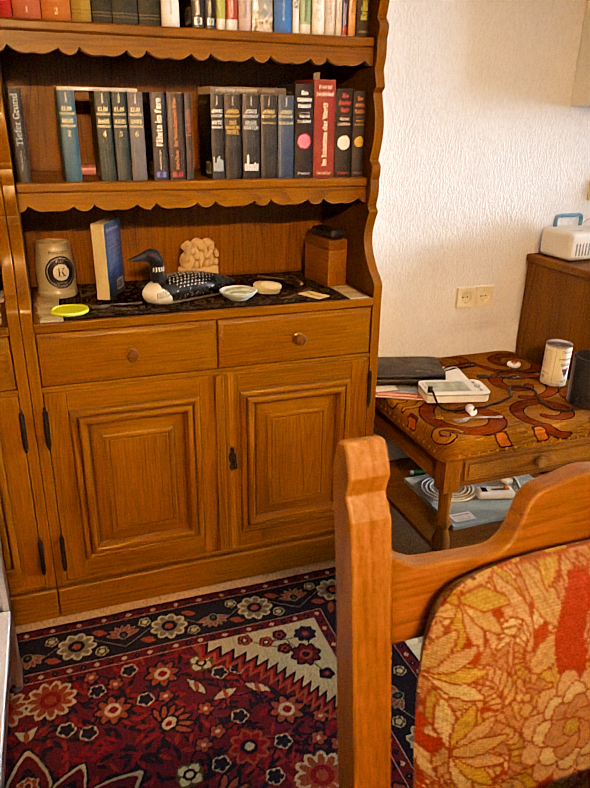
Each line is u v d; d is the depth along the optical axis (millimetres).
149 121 1589
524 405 1976
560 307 2274
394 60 2011
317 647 1746
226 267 2049
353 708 597
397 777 1413
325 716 1550
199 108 1703
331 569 2042
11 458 1655
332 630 1804
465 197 2247
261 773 1416
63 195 1555
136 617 1839
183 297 1743
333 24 1633
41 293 1763
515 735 578
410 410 1931
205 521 1902
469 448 1776
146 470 1775
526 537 625
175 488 1822
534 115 2227
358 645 580
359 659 583
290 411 1860
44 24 1424
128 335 1642
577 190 2384
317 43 1619
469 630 553
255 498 1934
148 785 1388
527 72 2165
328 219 2052
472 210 2273
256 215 2024
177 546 1901
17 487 1686
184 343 1696
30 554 1761
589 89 2173
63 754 1452
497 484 2230
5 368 1573
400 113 2073
